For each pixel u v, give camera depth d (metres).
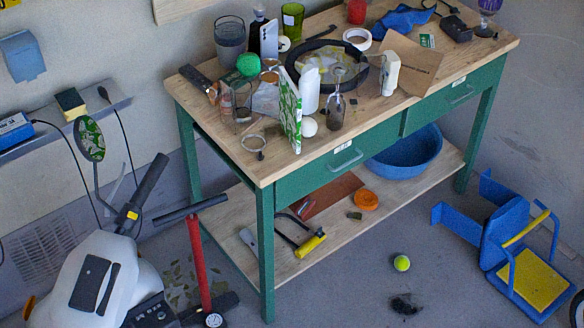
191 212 1.929
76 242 2.368
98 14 1.837
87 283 1.260
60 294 1.281
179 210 1.920
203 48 2.187
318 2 2.410
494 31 2.214
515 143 2.601
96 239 1.328
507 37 2.188
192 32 2.111
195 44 2.153
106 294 1.258
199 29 2.122
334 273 2.507
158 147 2.347
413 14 2.253
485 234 2.343
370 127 1.898
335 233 2.402
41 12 1.714
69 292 1.267
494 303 2.396
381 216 2.459
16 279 2.280
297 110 1.652
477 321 2.342
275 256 2.329
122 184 2.338
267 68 2.030
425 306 2.394
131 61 2.024
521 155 2.601
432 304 2.399
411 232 2.648
